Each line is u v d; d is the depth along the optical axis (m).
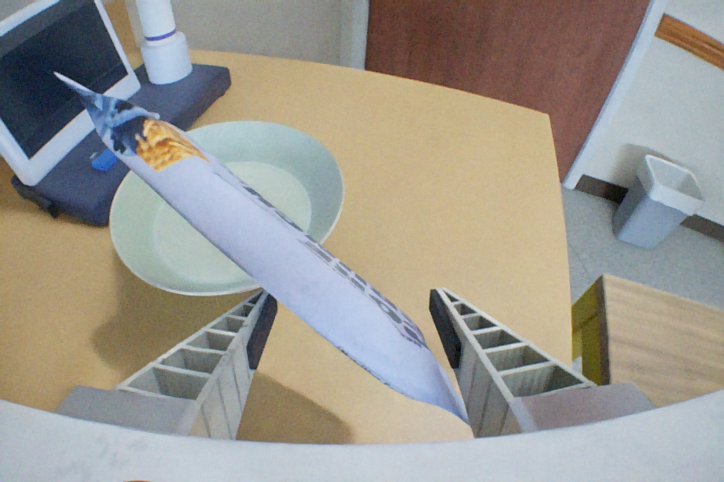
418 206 0.294
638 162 1.427
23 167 0.243
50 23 0.234
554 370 0.070
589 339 0.313
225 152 0.296
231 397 0.076
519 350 0.079
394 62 1.501
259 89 0.397
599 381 0.273
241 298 0.239
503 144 0.351
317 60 1.309
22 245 0.256
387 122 0.363
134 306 0.230
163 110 0.319
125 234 0.228
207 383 0.066
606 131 1.389
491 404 0.066
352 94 0.394
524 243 0.274
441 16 1.290
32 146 0.247
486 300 0.243
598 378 0.276
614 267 1.378
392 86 0.408
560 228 0.286
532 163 0.335
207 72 0.364
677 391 0.244
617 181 1.541
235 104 0.377
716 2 0.812
